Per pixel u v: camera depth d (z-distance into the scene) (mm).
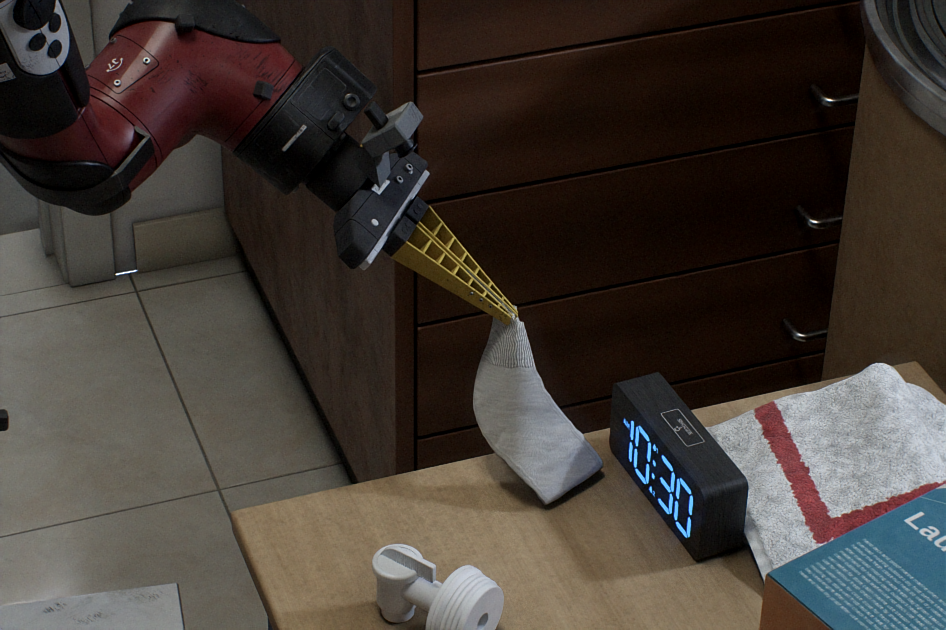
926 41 1912
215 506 2790
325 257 2646
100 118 1578
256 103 1640
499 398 1738
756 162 2446
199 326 3093
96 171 1566
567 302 2466
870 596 1518
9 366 3015
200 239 3195
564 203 2387
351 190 1671
